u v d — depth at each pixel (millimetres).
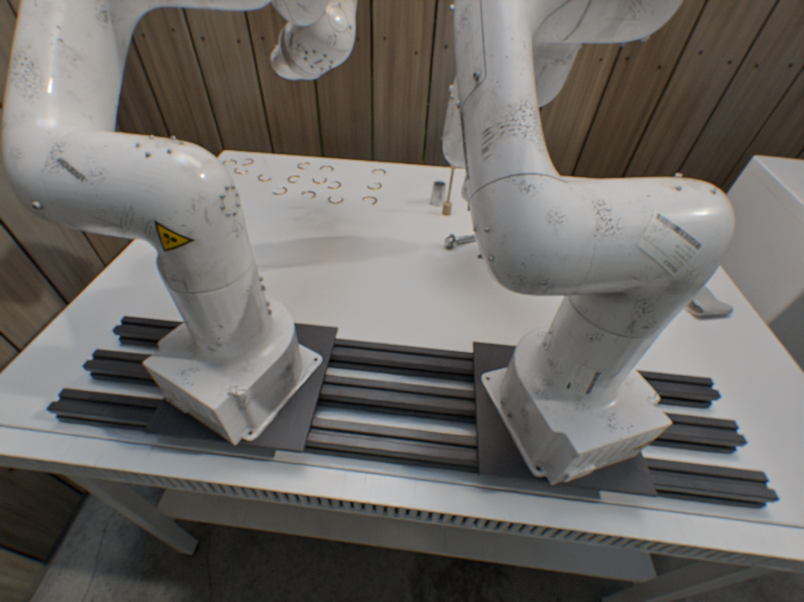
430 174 935
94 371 486
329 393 462
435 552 802
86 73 305
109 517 1034
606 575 781
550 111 1004
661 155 1071
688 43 889
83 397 450
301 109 1035
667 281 257
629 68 931
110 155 267
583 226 231
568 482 390
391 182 901
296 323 532
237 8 319
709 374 534
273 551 989
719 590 954
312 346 505
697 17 865
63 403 444
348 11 504
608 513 406
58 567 953
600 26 287
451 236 714
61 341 545
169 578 943
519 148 232
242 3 310
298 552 988
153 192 264
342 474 428
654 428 353
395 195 859
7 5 776
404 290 639
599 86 958
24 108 276
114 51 326
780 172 821
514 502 412
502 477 394
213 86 1007
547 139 1055
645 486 389
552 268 238
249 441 411
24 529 877
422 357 511
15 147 274
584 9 273
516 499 414
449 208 791
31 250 854
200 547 991
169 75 992
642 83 952
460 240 720
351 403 474
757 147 1044
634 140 1050
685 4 841
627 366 329
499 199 241
